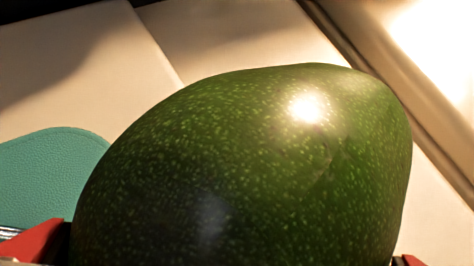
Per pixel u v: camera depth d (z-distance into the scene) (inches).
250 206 5.15
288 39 17.83
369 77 7.21
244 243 5.07
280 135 5.53
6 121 14.07
